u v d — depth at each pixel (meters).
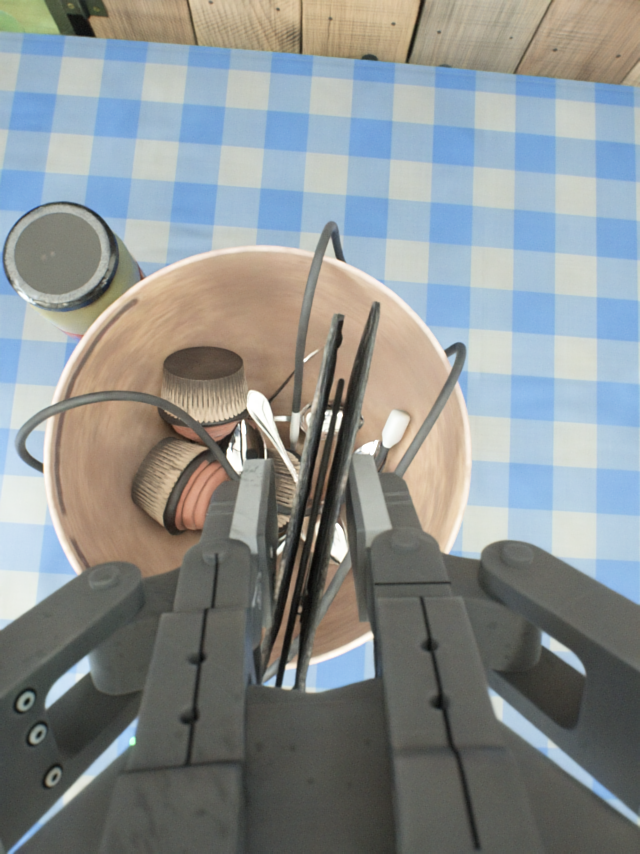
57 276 0.375
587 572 0.505
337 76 0.556
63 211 0.380
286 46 0.719
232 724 0.066
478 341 0.528
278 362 0.460
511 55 0.693
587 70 0.702
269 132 0.545
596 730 0.086
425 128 0.552
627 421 0.524
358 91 0.555
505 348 0.528
